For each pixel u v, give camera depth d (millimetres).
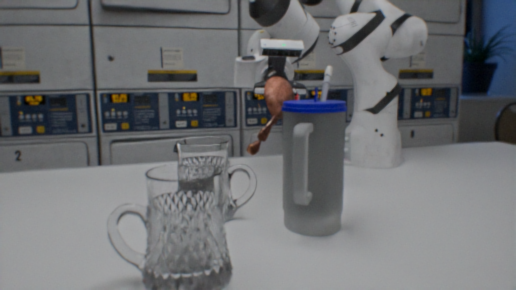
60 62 1775
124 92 1873
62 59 1776
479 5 3730
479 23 3759
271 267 492
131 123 1906
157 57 1890
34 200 762
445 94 2395
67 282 456
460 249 537
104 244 562
